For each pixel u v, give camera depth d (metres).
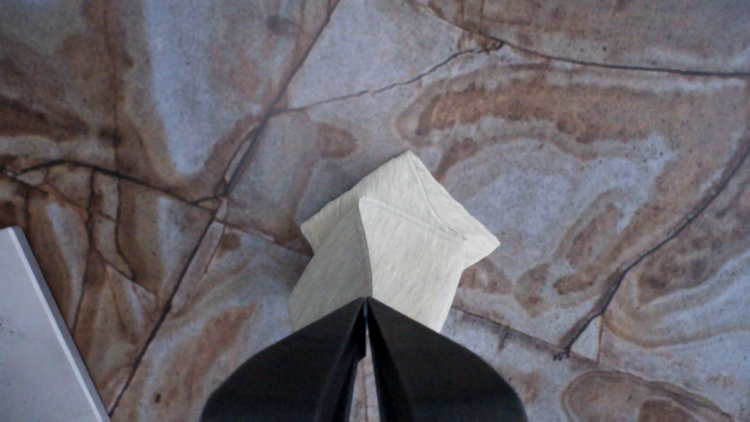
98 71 0.236
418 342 0.094
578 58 0.266
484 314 0.280
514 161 0.270
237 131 0.249
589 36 0.265
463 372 0.078
